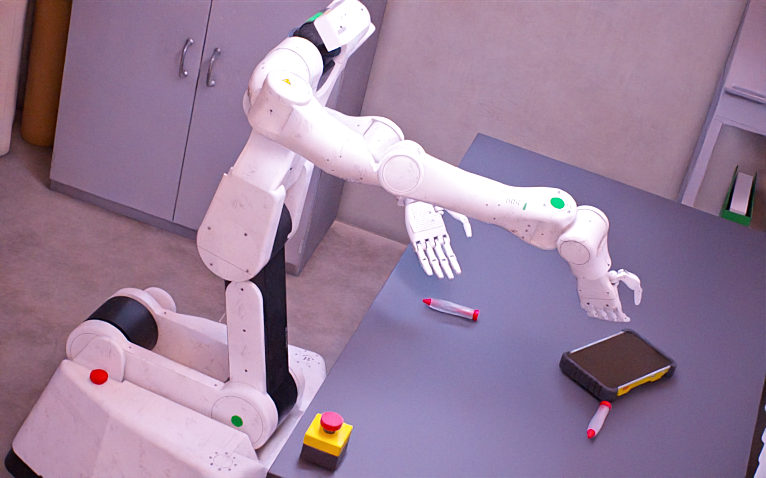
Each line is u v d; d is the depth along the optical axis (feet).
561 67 15.811
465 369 10.816
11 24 16.092
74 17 15.500
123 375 12.345
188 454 11.772
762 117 13.907
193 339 12.668
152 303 12.723
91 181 16.279
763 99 13.745
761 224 15.969
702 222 13.186
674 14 15.271
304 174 11.630
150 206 16.219
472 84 16.146
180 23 15.220
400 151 10.287
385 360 10.707
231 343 11.989
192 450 11.807
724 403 11.138
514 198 10.376
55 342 14.535
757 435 15.663
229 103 15.455
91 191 16.332
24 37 17.316
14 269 15.303
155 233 16.306
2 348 14.309
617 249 12.540
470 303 11.482
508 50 15.883
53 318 14.815
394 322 11.088
